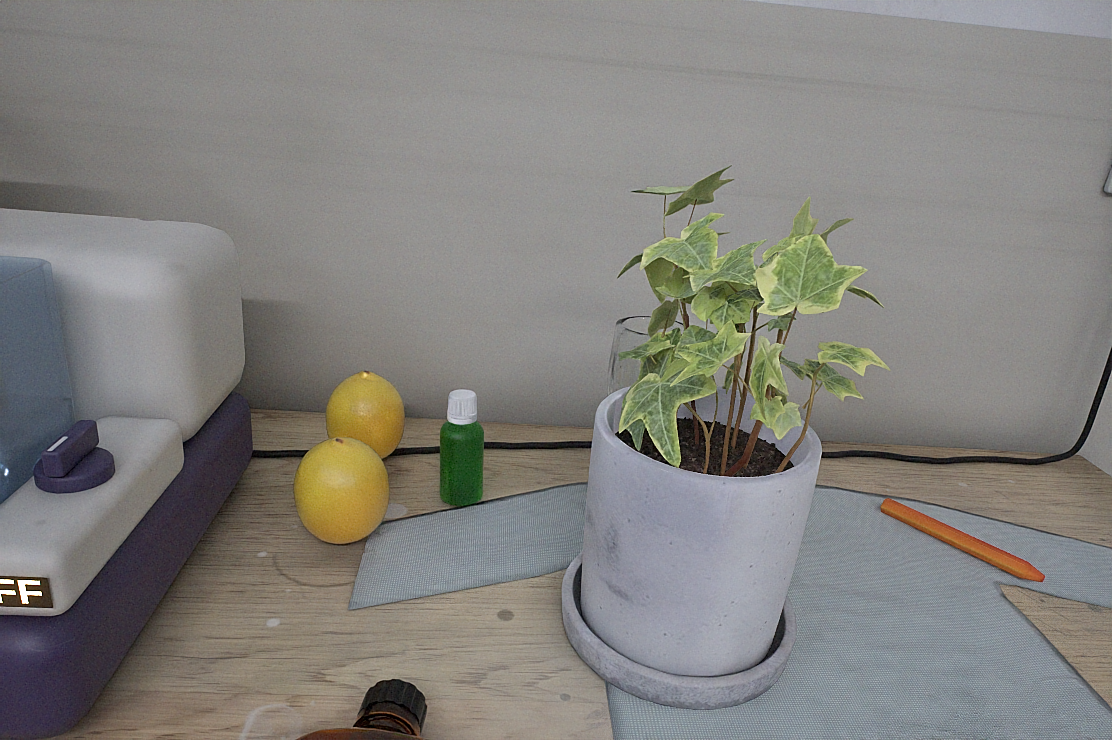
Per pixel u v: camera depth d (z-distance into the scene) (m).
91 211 0.637
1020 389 0.748
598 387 0.722
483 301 0.684
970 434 0.764
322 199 0.643
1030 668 0.466
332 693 0.403
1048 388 0.749
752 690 0.415
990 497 0.672
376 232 0.656
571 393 0.723
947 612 0.511
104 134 0.615
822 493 0.646
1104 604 0.537
